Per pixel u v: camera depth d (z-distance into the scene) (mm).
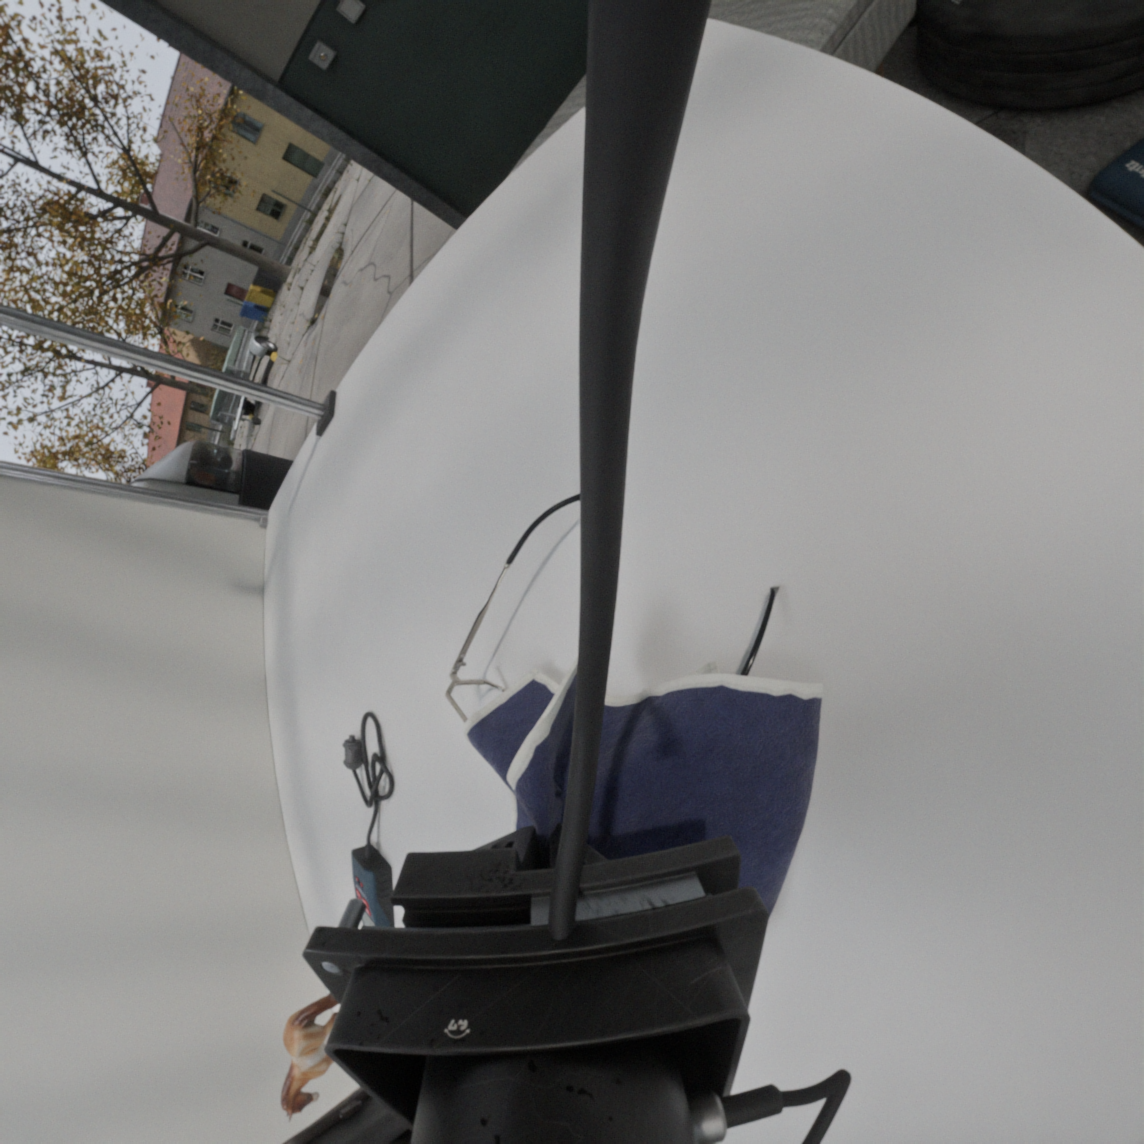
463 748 295
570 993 57
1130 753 78
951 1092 80
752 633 181
